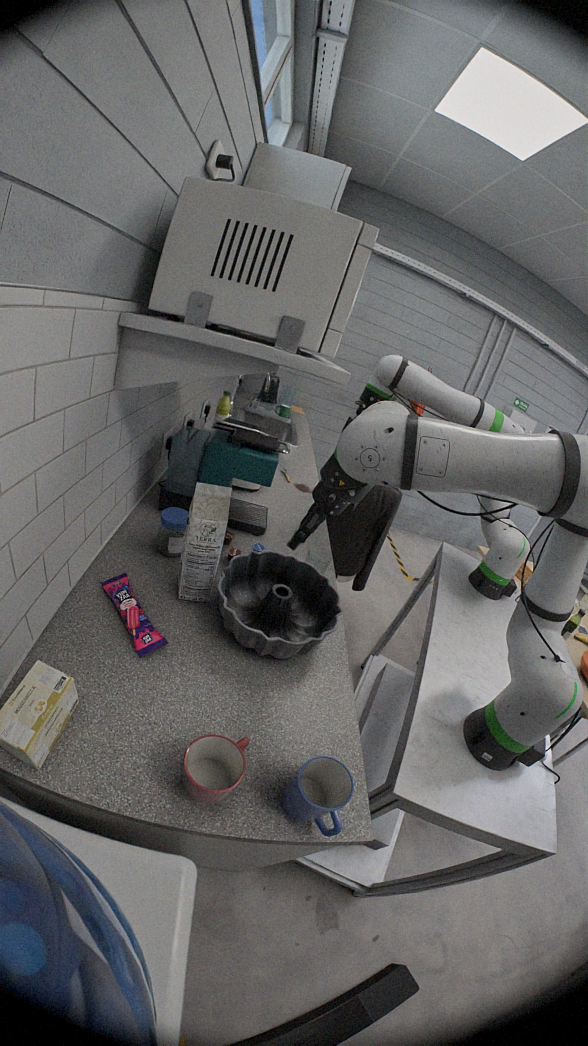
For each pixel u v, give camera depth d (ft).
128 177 1.077
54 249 0.920
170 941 0.519
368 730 3.887
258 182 2.594
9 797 1.237
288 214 1.457
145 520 2.903
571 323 8.039
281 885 2.457
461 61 1.810
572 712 1.356
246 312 1.733
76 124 0.610
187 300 1.689
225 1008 1.070
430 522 11.693
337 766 1.295
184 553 2.082
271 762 1.466
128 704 1.491
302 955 1.730
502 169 3.844
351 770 1.520
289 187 2.626
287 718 1.726
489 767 1.651
